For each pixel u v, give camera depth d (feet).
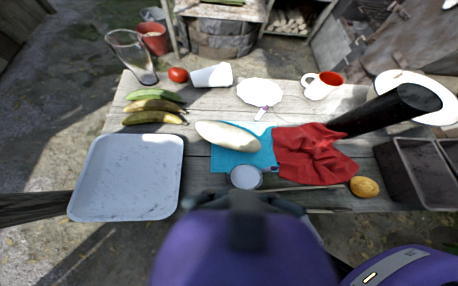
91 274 2.911
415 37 2.767
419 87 1.038
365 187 1.242
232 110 1.558
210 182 1.238
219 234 0.218
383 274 0.941
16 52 4.902
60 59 4.970
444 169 1.268
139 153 1.266
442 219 4.079
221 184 1.241
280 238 0.218
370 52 3.552
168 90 1.452
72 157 3.753
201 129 1.215
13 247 2.955
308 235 0.244
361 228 3.769
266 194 0.449
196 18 4.426
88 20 5.884
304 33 6.290
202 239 0.219
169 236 0.260
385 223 3.880
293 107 1.657
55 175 3.549
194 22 4.554
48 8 5.632
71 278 2.859
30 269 2.852
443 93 1.578
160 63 5.357
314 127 1.531
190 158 1.304
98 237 3.155
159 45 5.081
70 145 3.864
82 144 3.909
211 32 4.691
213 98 1.593
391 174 1.337
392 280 0.891
